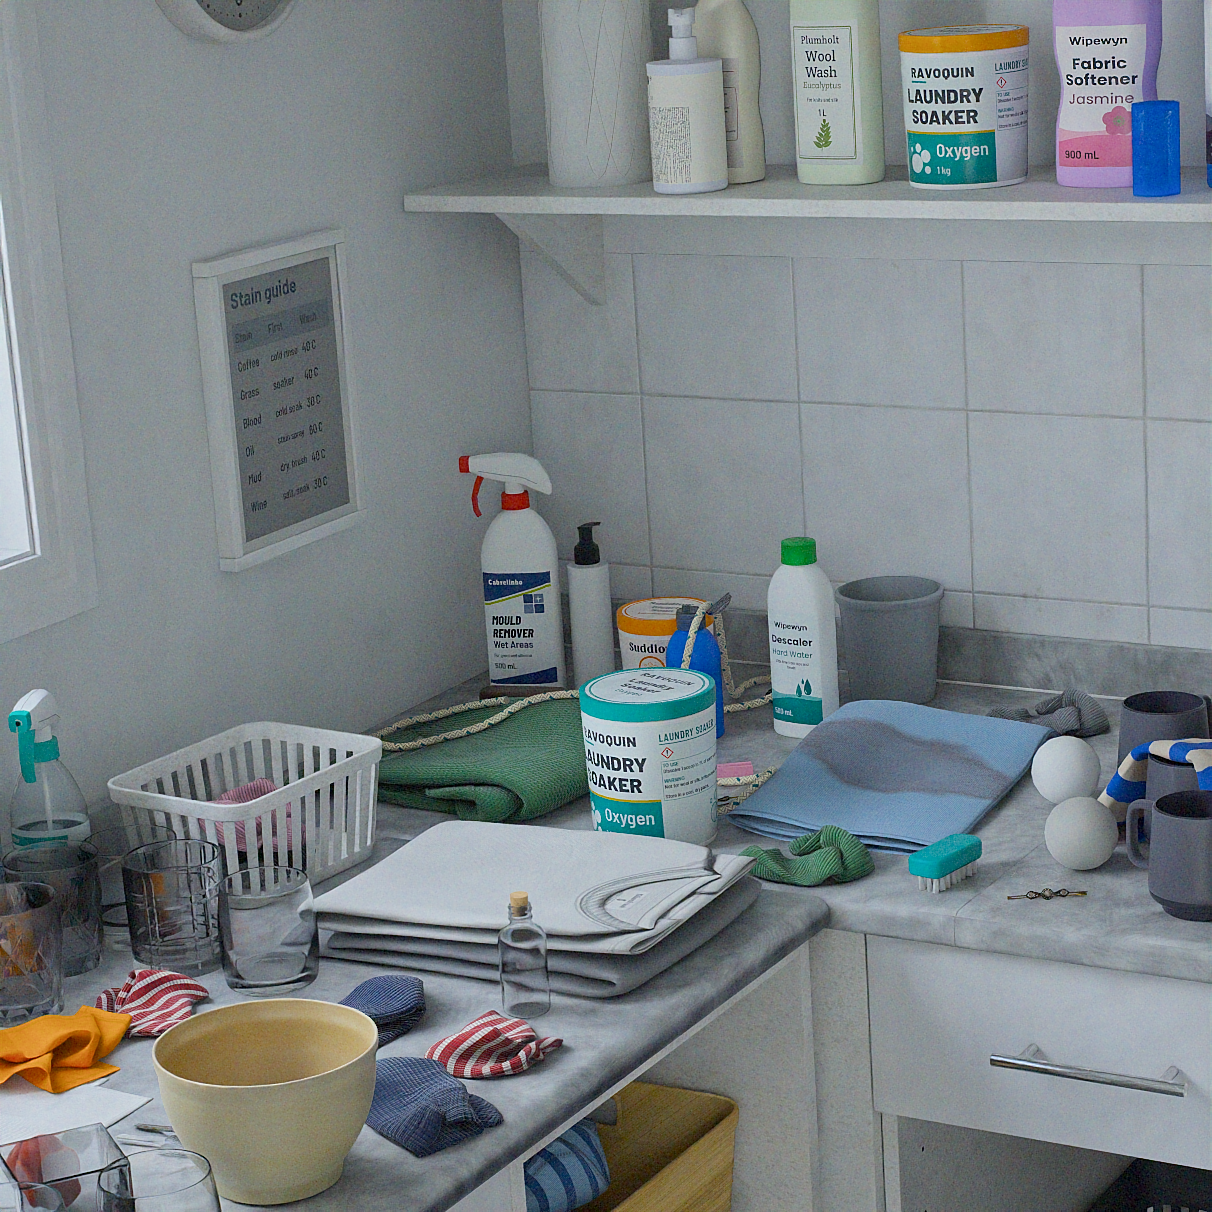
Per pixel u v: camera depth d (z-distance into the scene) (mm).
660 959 2552
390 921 2630
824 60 3069
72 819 2771
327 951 2645
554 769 2997
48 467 2818
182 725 3038
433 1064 2356
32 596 2806
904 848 2833
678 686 2861
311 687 3221
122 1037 2508
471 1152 2256
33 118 2757
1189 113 3064
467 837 2798
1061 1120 2687
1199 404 3132
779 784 2935
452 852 2776
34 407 2796
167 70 2942
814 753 2982
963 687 3324
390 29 3254
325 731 2932
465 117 3389
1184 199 2842
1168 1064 2620
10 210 2750
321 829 2829
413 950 2601
